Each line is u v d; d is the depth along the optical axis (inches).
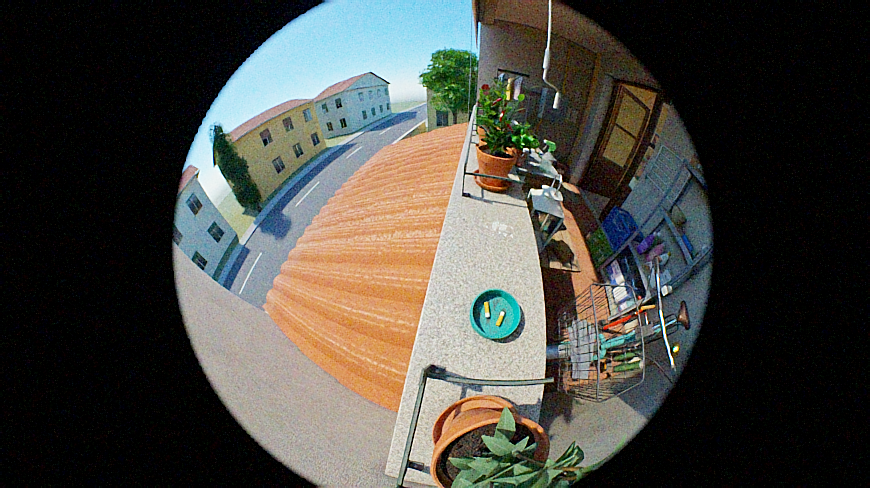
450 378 6.30
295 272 47.01
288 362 15.31
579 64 38.14
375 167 88.67
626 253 43.79
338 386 17.48
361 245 41.99
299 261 52.06
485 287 12.45
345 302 31.33
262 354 11.36
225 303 13.80
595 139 66.62
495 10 20.40
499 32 39.62
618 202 57.57
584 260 58.61
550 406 19.03
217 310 8.91
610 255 47.65
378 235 43.42
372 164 95.74
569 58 38.13
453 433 3.75
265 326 23.51
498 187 19.23
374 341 25.00
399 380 19.12
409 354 22.42
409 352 22.80
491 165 17.49
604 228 52.16
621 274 40.20
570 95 59.72
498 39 44.23
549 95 61.25
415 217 42.50
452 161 61.25
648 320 25.69
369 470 3.30
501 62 57.70
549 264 25.25
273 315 36.71
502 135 15.28
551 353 19.12
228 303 15.25
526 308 11.25
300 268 46.70
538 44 38.92
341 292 34.77
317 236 56.61
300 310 34.48
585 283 51.94
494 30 39.12
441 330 10.54
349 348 23.48
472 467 2.19
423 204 44.34
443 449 3.18
